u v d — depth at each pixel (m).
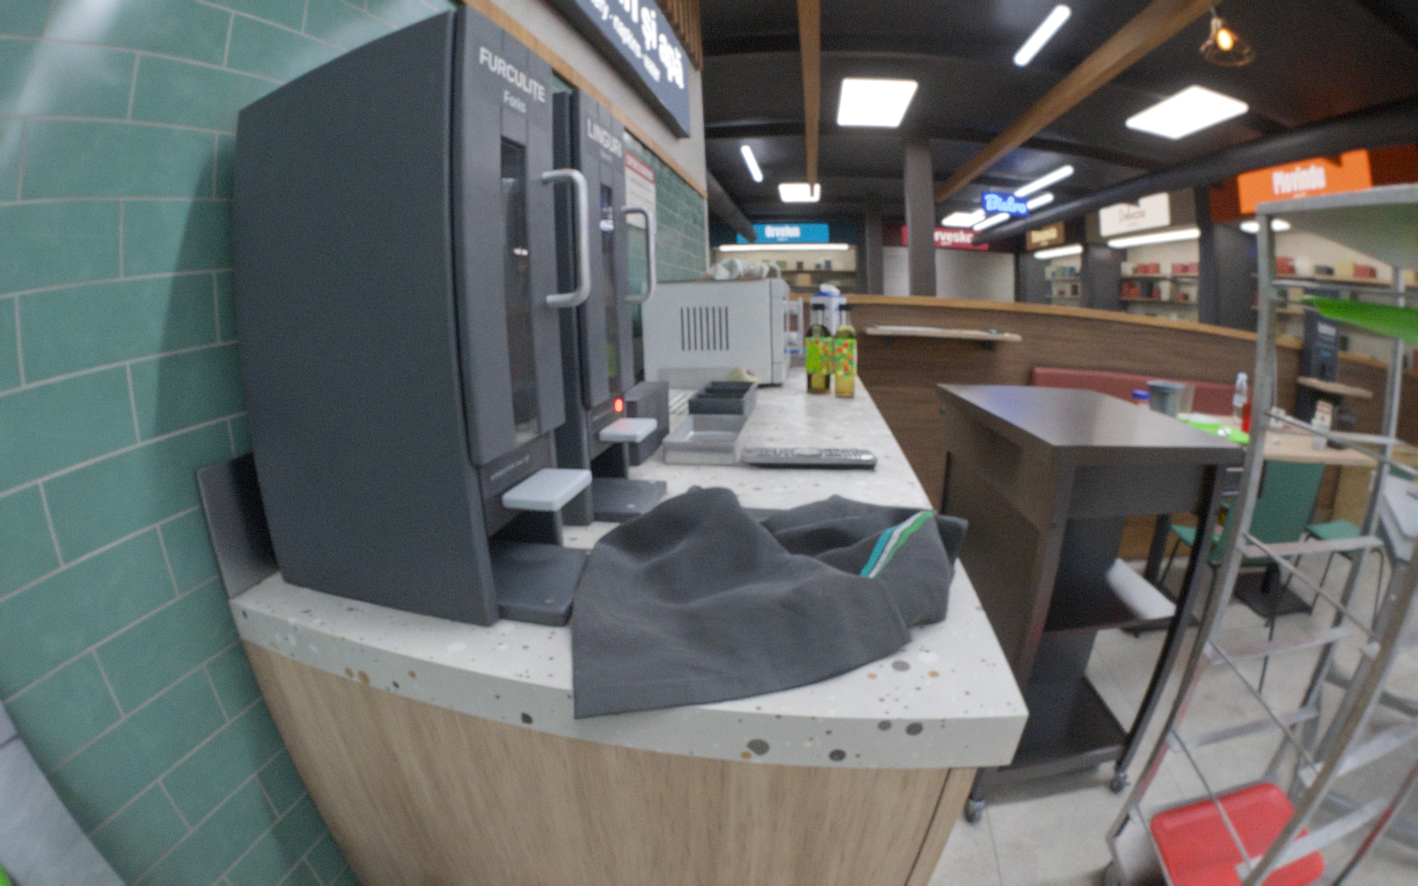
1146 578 1.725
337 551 0.416
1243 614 1.494
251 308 0.380
